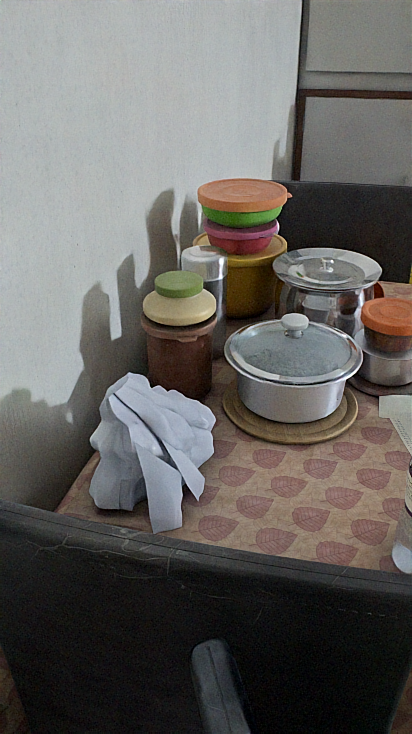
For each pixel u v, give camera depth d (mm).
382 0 2269
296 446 837
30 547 486
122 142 925
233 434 861
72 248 816
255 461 811
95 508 740
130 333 1064
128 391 683
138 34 928
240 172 1719
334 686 504
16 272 694
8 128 643
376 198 1305
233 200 1038
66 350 839
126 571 467
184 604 473
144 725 636
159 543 461
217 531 706
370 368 944
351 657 471
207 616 477
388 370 930
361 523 714
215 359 1038
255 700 546
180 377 894
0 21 606
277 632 469
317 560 668
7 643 622
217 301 983
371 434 857
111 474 708
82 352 889
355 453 823
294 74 2400
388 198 1299
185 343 865
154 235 1114
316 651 475
